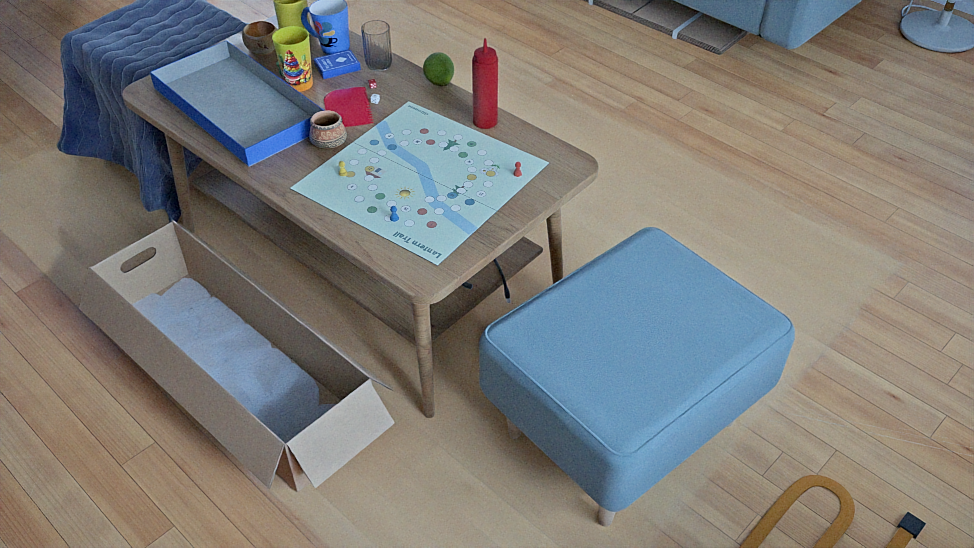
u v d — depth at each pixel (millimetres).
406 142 1980
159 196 2411
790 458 1929
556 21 3181
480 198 1850
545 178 1898
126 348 2015
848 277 2304
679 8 3191
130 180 2571
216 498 1861
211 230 2425
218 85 2132
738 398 1728
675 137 2713
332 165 1924
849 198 2518
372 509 1843
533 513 1837
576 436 1608
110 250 2372
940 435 1971
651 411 1600
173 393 1929
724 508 1845
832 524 1816
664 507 1847
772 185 2557
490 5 3258
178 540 1796
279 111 2060
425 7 3248
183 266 2280
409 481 1888
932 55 3024
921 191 2539
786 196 2524
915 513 1839
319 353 1973
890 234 2416
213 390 1849
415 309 1794
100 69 2341
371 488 1877
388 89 2126
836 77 2935
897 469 1911
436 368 2098
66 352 2131
